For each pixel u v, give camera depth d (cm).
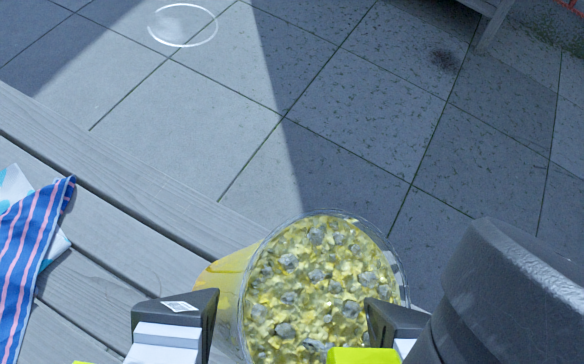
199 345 16.1
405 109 186.4
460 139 183.3
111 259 53.1
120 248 54.1
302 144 166.0
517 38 238.0
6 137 60.6
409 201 161.2
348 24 210.9
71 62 168.0
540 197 174.8
